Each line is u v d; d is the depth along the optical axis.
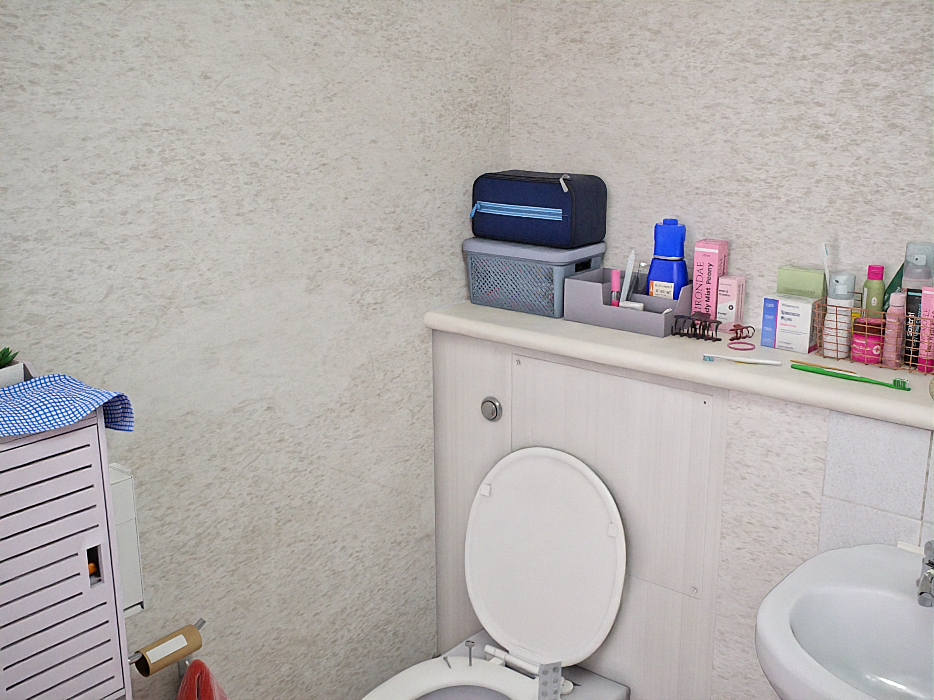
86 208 1.509
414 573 2.243
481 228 2.170
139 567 1.499
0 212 1.413
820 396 1.627
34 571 1.297
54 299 1.494
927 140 1.723
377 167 1.954
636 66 2.027
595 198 2.060
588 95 2.108
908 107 1.730
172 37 1.573
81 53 1.465
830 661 1.505
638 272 2.070
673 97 1.992
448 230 2.143
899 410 1.555
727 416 1.764
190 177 1.637
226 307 1.734
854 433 1.622
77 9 1.451
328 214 1.877
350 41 1.851
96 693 1.395
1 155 1.401
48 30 1.424
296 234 1.826
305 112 1.797
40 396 1.293
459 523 2.222
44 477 1.283
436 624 2.335
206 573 1.794
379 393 2.061
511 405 2.061
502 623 2.081
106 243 1.543
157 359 1.645
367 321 2.001
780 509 1.737
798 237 1.894
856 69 1.770
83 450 1.319
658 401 1.844
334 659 2.088
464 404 2.140
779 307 1.826
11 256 1.435
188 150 1.627
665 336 1.924
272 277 1.800
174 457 1.702
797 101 1.844
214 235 1.691
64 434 1.294
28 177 1.435
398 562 2.194
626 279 2.036
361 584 2.114
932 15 1.679
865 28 1.747
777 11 1.833
